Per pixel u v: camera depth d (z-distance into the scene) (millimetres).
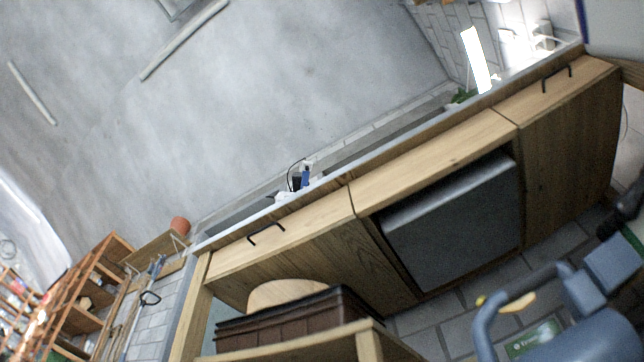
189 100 2344
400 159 607
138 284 2286
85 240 3155
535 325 576
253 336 501
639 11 165
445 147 548
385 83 2026
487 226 580
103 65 2275
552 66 493
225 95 2272
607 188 603
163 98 2392
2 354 2211
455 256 635
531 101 481
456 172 558
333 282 680
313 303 489
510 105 515
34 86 2205
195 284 668
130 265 2466
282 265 626
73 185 2966
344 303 454
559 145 479
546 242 730
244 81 2216
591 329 200
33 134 2567
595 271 249
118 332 1751
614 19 216
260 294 570
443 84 1918
